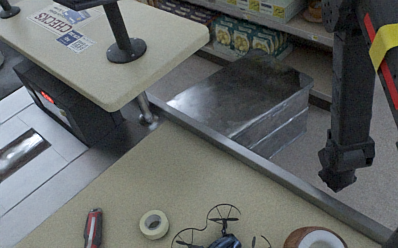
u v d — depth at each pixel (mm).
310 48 2195
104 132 934
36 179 873
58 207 805
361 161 629
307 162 1824
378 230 630
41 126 1005
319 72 2033
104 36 855
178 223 731
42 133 984
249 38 2082
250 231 694
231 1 2047
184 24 834
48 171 885
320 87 1949
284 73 1785
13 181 880
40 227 777
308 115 2041
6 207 829
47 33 910
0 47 1355
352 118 584
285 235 678
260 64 1863
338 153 621
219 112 1669
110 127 942
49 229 770
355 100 566
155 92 2397
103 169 861
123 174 841
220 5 2113
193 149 859
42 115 1038
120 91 701
